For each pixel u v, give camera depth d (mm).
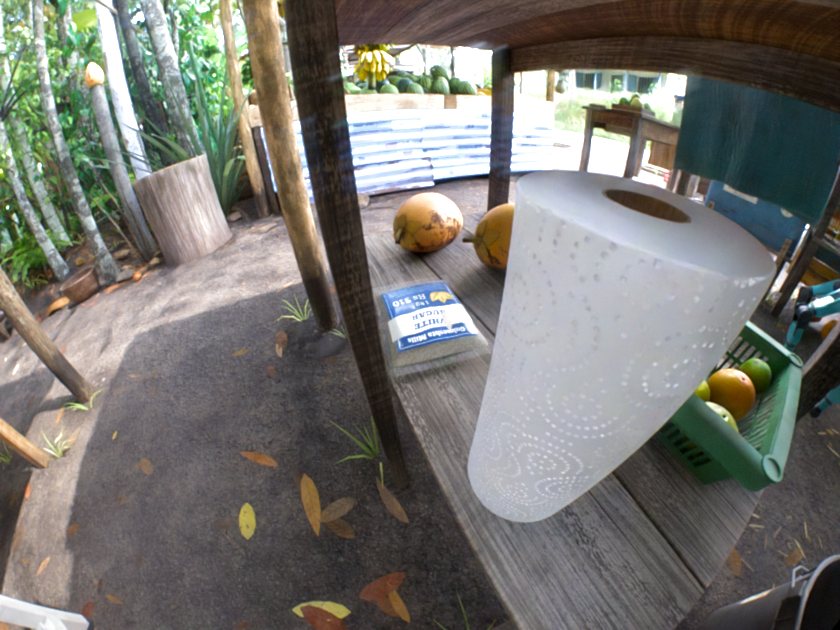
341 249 210
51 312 1259
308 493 529
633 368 81
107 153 1204
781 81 125
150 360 863
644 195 109
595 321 84
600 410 99
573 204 92
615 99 9646
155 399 718
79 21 1202
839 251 416
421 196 599
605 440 108
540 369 115
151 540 384
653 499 206
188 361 860
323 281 851
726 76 193
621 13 224
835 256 560
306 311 1056
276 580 375
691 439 210
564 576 172
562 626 136
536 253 99
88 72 838
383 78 1818
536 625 142
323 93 144
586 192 105
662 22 204
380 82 1937
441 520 480
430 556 424
